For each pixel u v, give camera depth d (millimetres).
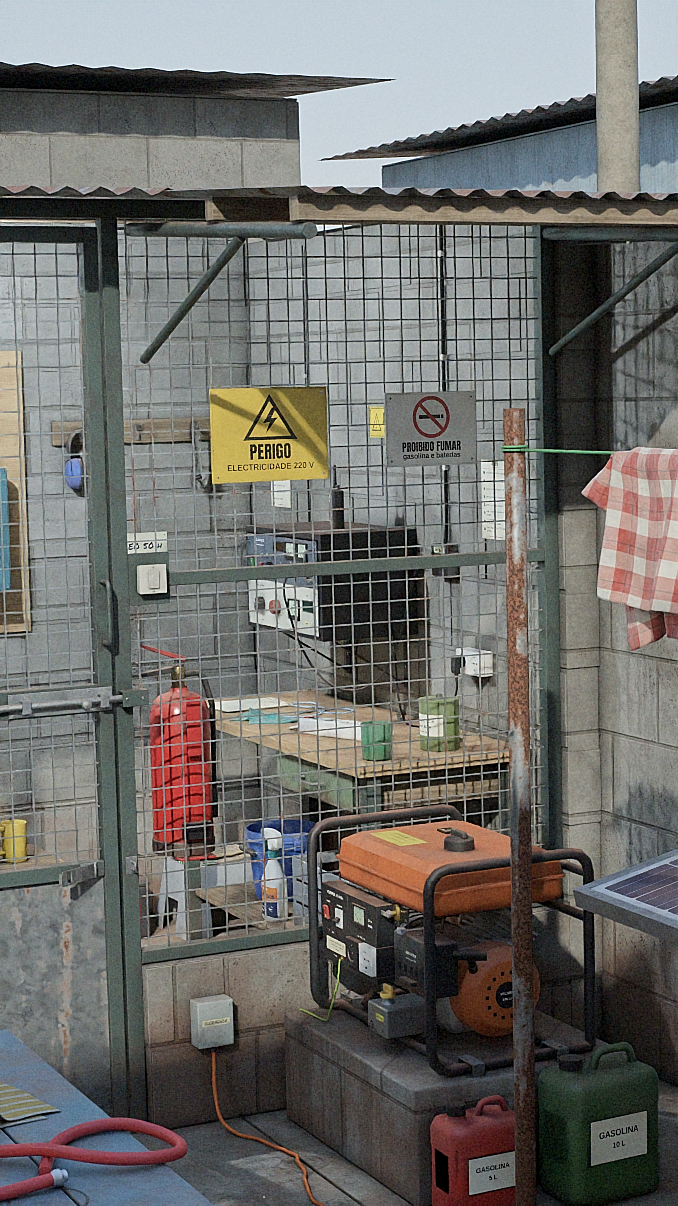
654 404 5269
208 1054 5164
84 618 7022
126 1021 5111
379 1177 4762
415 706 6278
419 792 5660
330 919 5098
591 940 4785
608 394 5448
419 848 4886
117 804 5070
